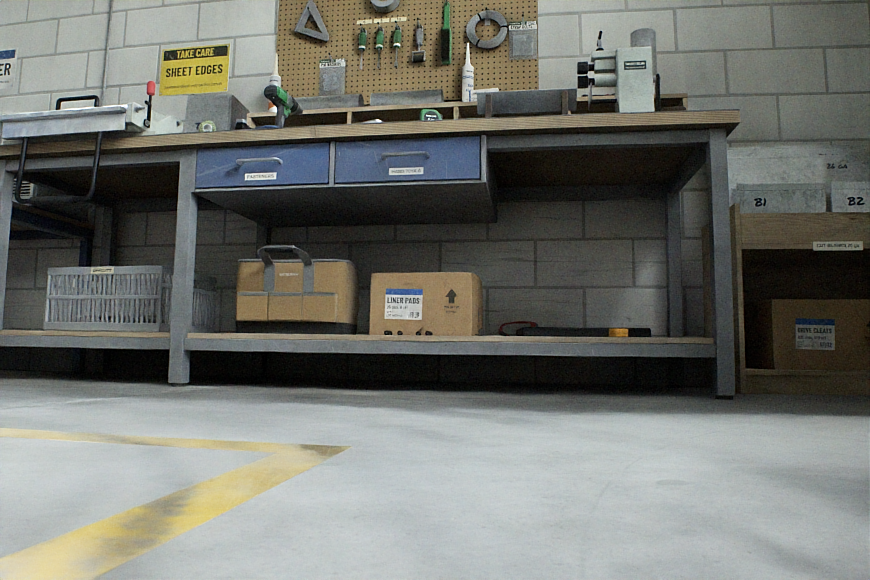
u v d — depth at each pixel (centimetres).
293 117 264.4
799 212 211.3
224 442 86.2
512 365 260.5
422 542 42.6
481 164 195.8
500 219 267.1
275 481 61.4
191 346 206.8
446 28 271.1
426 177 198.0
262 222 261.6
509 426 110.7
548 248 262.8
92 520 45.7
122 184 261.6
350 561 38.4
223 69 294.3
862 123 247.5
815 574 36.0
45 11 315.0
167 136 210.9
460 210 234.9
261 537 43.0
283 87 287.1
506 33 271.0
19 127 214.0
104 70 303.1
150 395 166.4
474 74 273.3
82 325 226.1
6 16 318.9
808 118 251.1
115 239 288.9
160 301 221.0
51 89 309.6
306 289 216.4
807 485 61.2
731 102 256.6
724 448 86.0
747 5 259.4
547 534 44.8
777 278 245.1
